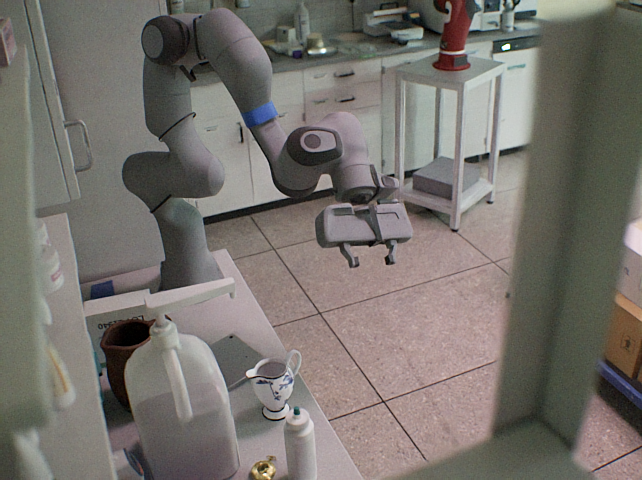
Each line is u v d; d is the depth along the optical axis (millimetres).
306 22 4016
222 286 1080
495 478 328
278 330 3037
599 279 296
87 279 1811
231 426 1148
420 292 3246
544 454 339
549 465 333
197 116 3544
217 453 1149
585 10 4979
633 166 261
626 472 2220
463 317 3055
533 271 309
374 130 4029
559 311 329
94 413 715
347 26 4265
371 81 3875
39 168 1132
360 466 2329
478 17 3996
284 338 2984
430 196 3804
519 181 4270
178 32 1327
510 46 4140
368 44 3840
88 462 653
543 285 316
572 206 299
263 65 1316
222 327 1597
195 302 1068
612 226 280
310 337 2982
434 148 4108
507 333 322
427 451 2373
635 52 245
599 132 274
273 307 3194
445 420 2501
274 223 3923
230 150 3713
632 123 255
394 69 3889
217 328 1594
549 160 280
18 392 311
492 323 3004
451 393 2627
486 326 2988
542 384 356
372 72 3840
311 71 3686
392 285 3310
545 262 309
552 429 357
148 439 1082
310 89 3735
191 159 1505
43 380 325
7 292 388
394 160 4190
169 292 1069
